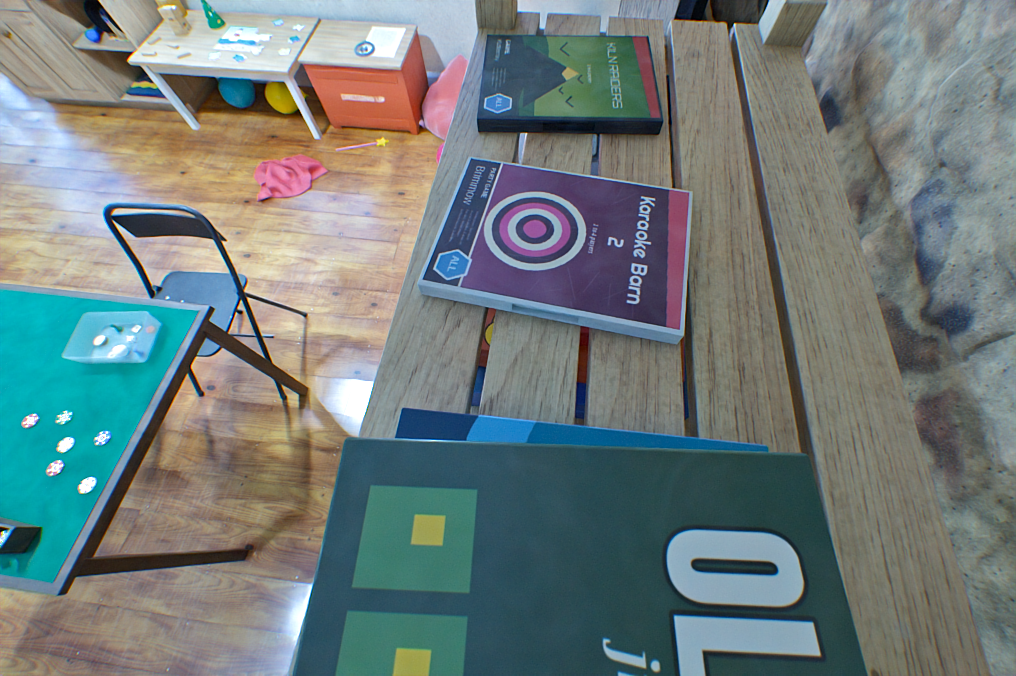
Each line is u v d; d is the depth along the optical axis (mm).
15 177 2585
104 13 2427
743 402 263
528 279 290
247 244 2326
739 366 274
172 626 1532
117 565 1109
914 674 202
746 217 331
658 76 414
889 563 223
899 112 352
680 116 386
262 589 1581
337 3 2465
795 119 383
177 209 1410
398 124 2645
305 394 1917
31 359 1209
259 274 2233
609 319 276
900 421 257
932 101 321
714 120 383
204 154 2656
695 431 261
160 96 2747
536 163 361
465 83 413
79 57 2523
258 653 1492
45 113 2860
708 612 131
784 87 403
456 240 306
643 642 128
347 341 2047
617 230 309
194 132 2752
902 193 340
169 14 2352
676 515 144
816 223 328
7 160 2655
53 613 1554
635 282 288
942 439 284
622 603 133
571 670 125
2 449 1093
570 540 141
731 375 272
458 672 125
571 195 325
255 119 2804
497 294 285
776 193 342
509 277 291
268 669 1471
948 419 280
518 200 323
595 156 1793
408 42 2386
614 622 130
